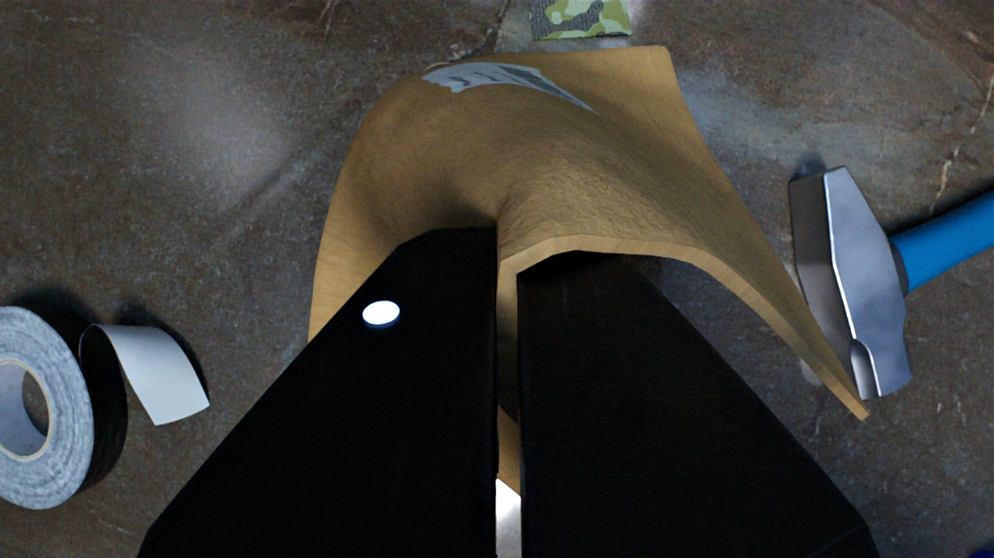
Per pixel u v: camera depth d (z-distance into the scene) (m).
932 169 0.283
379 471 0.059
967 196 0.283
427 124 0.165
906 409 0.288
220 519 0.054
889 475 0.290
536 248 0.083
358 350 0.074
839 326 0.260
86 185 0.293
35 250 0.295
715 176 0.229
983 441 0.288
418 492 0.056
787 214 0.286
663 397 0.066
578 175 0.096
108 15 0.290
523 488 0.065
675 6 0.284
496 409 0.081
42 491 0.267
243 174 0.291
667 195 0.112
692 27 0.284
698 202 0.140
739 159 0.286
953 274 0.285
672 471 0.058
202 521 0.053
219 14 0.288
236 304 0.294
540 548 0.051
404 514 0.054
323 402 0.067
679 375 0.069
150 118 0.291
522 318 0.078
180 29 0.289
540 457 0.060
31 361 0.264
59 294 0.296
